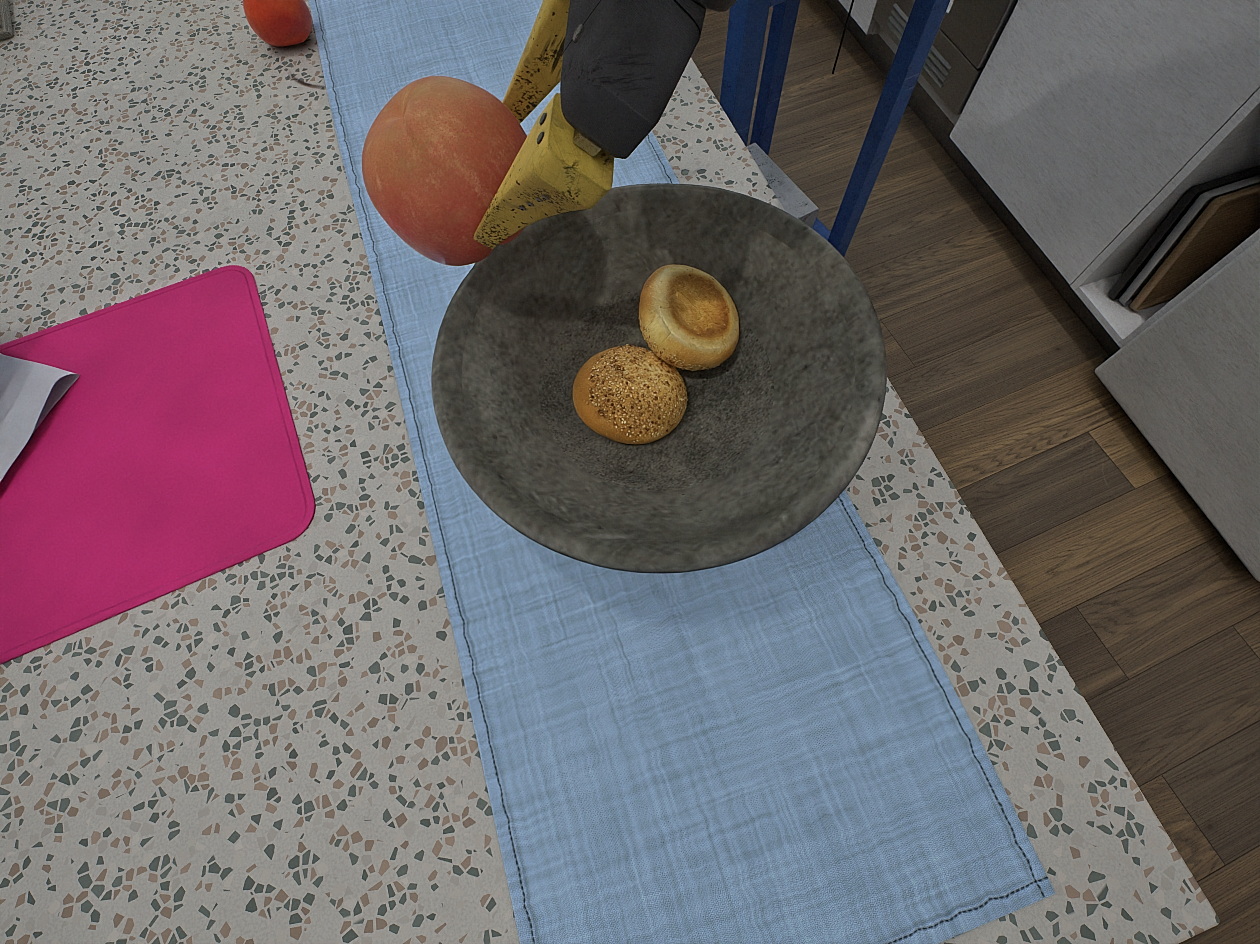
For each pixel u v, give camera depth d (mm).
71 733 347
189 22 610
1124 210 1269
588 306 421
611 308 427
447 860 316
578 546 307
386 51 579
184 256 487
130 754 341
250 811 328
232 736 343
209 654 362
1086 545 1302
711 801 321
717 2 204
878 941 296
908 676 344
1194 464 1261
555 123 213
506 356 387
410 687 351
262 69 577
